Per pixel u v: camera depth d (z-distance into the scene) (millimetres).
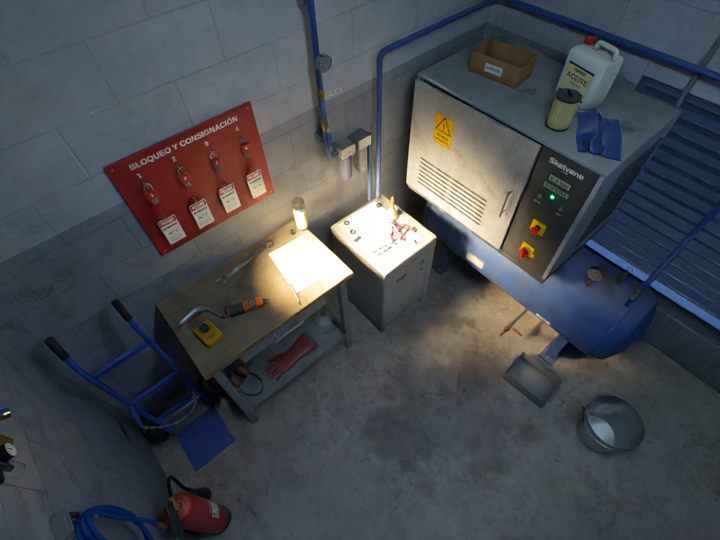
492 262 2533
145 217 1660
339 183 2374
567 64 1786
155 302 1994
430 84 2131
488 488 2251
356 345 2773
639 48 1812
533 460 2327
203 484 2299
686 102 1873
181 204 1735
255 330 1896
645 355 2678
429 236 2384
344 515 2194
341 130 2118
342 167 2184
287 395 2584
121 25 1225
